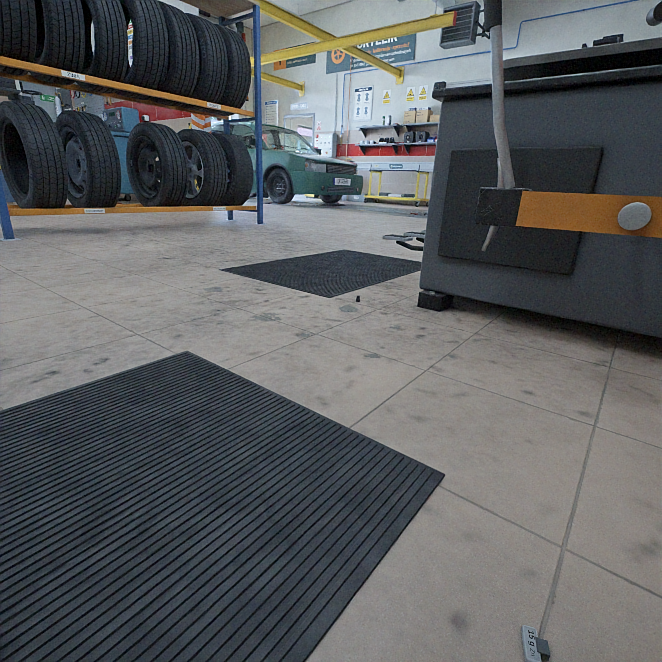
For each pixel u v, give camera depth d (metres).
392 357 0.882
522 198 0.811
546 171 0.967
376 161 9.427
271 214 4.669
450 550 0.415
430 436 0.606
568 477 0.531
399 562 0.399
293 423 0.617
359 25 8.873
